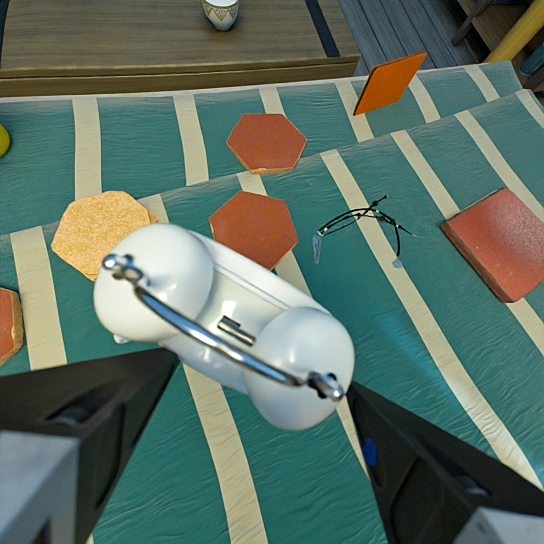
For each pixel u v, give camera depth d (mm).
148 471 255
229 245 326
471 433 292
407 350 324
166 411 272
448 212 401
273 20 668
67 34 567
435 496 59
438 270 366
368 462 85
